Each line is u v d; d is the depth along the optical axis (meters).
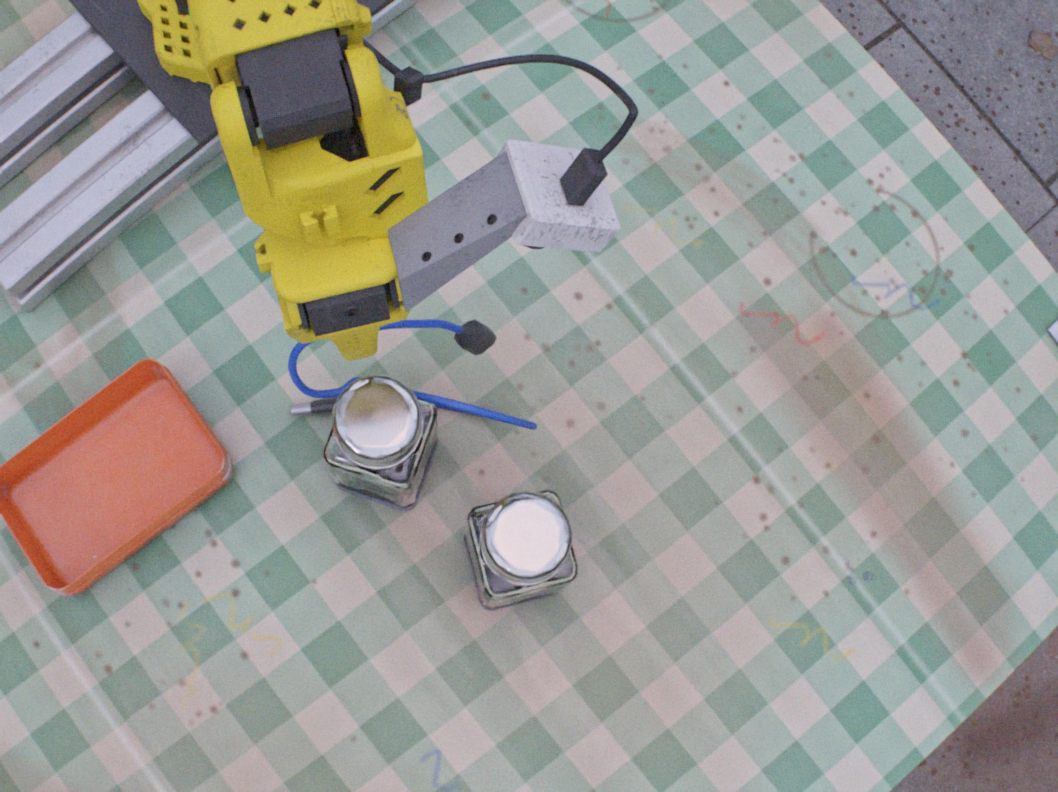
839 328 0.639
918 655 0.597
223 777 0.562
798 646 0.595
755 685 0.589
